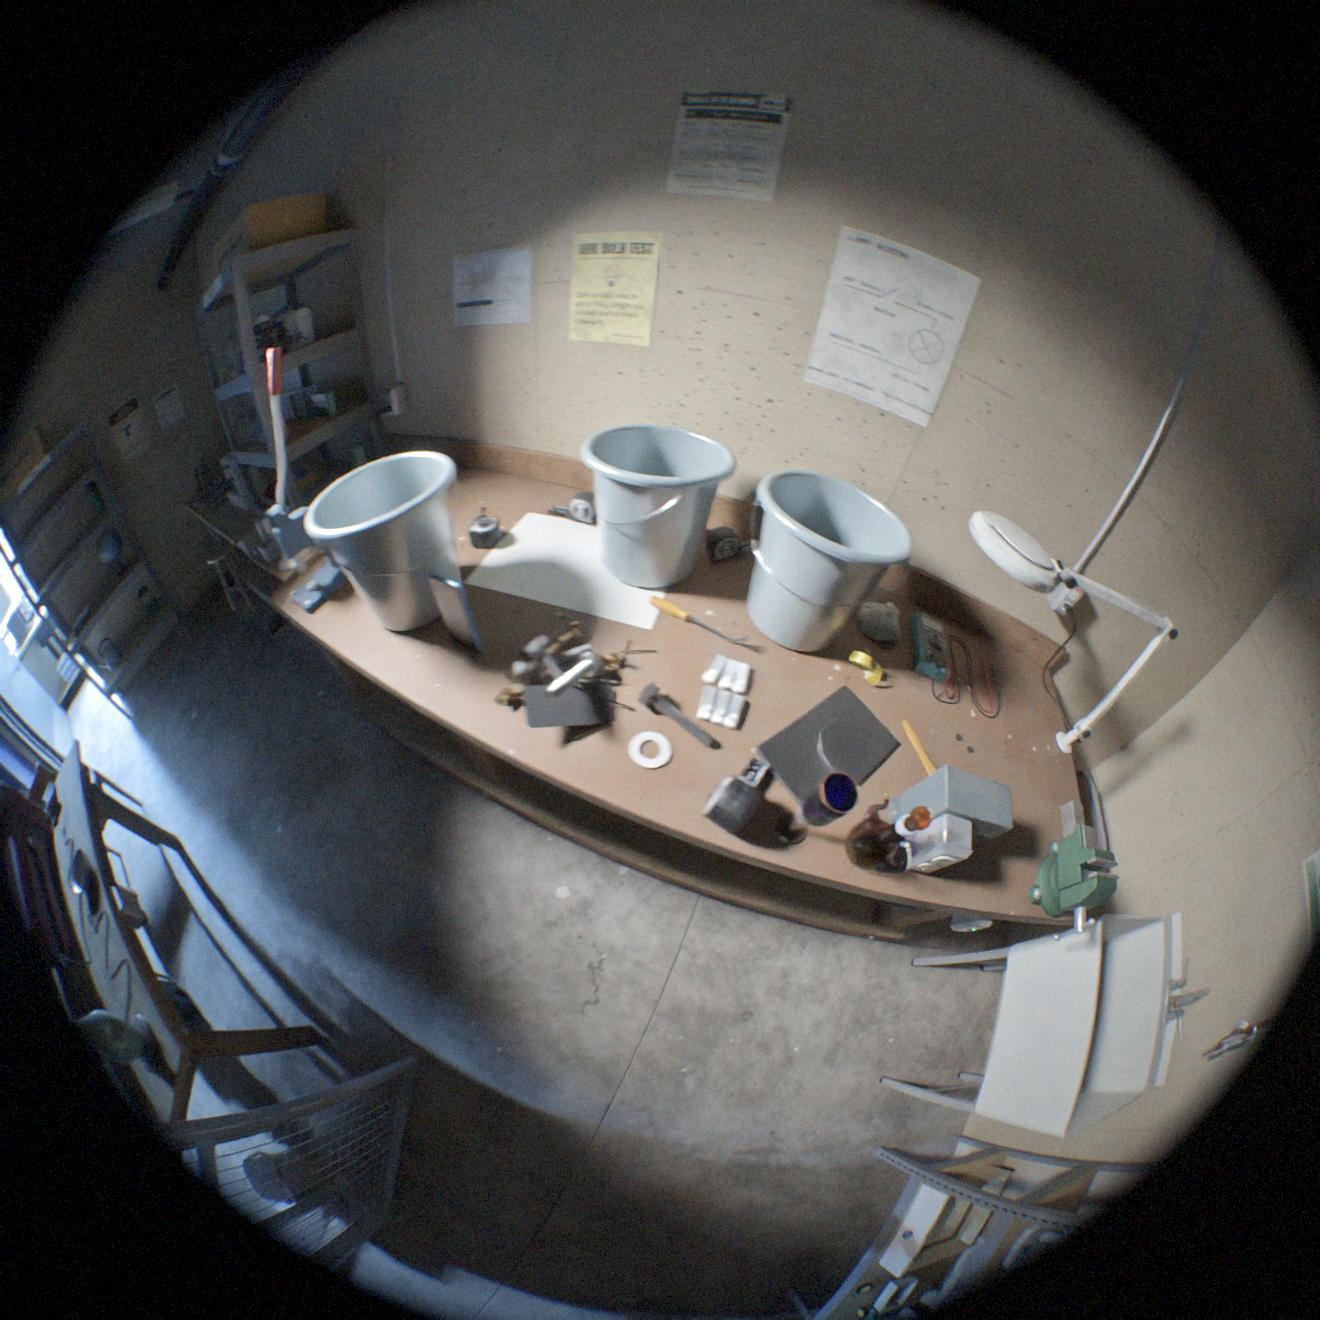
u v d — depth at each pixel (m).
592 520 0.927
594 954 1.048
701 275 0.573
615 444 0.741
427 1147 0.419
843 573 0.573
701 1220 0.356
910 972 1.027
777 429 0.782
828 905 1.048
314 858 1.011
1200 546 0.368
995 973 0.968
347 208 0.415
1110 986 0.395
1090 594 0.667
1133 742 0.827
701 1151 0.589
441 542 0.610
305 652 1.585
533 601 0.759
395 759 1.356
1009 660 0.845
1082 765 1.034
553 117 0.282
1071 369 0.382
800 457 0.810
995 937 1.079
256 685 1.394
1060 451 0.512
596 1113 0.670
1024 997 0.494
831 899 1.061
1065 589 0.666
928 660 0.735
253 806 1.035
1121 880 0.642
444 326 0.776
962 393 0.553
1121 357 0.284
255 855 0.914
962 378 0.531
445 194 0.444
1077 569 0.645
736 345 0.671
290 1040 0.433
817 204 0.384
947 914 0.767
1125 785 0.805
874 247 0.414
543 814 1.152
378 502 0.632
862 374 0.621
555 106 0.255
